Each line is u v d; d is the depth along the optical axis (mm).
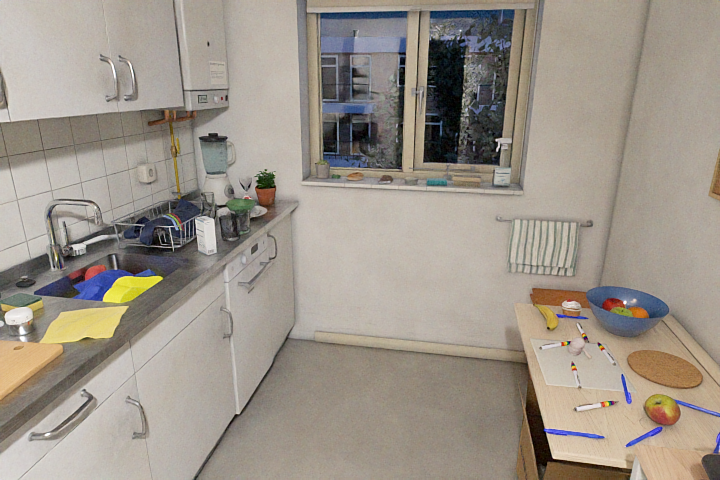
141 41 1739
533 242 2523
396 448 2142
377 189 2650
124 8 1640
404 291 2810
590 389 1334
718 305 1475
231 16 2505
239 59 2566
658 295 1884
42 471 1116
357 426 2276
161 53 1860
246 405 2418
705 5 1670
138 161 2280
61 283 1672
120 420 1381
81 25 1459
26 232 1697
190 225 2130
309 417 2335
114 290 1523
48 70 1351
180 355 1680
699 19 1704
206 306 1843
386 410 2388
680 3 1859
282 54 2518
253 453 2109
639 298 1699
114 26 1598
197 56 2214
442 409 2398
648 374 1386
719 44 1564
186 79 2168
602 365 1446
